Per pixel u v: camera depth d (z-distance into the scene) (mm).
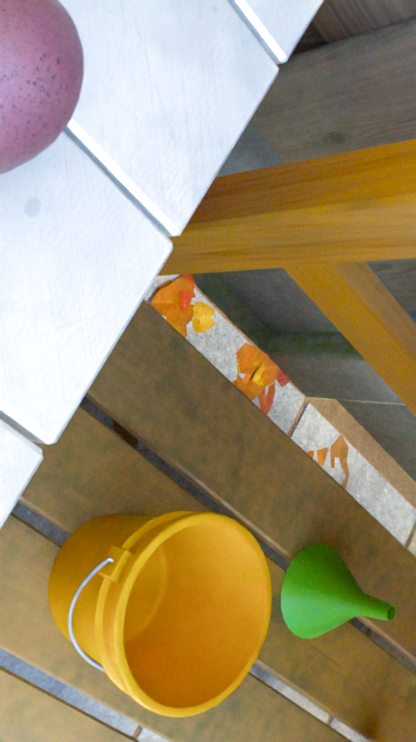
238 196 555
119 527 740
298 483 951
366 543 1024
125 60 379
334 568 943
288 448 939
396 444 1285
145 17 384
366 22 673
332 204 485
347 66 696
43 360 360
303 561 946
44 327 360
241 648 754
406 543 1356
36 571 758
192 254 600
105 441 795
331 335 1094
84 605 709
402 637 1074
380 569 1042
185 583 814
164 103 392
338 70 705
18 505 942
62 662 778
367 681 1037
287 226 518
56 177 360
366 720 1039
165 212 395
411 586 1080
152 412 826
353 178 487
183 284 1063
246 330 1141
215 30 408
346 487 1263
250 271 1056
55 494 766
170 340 835
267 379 1155
